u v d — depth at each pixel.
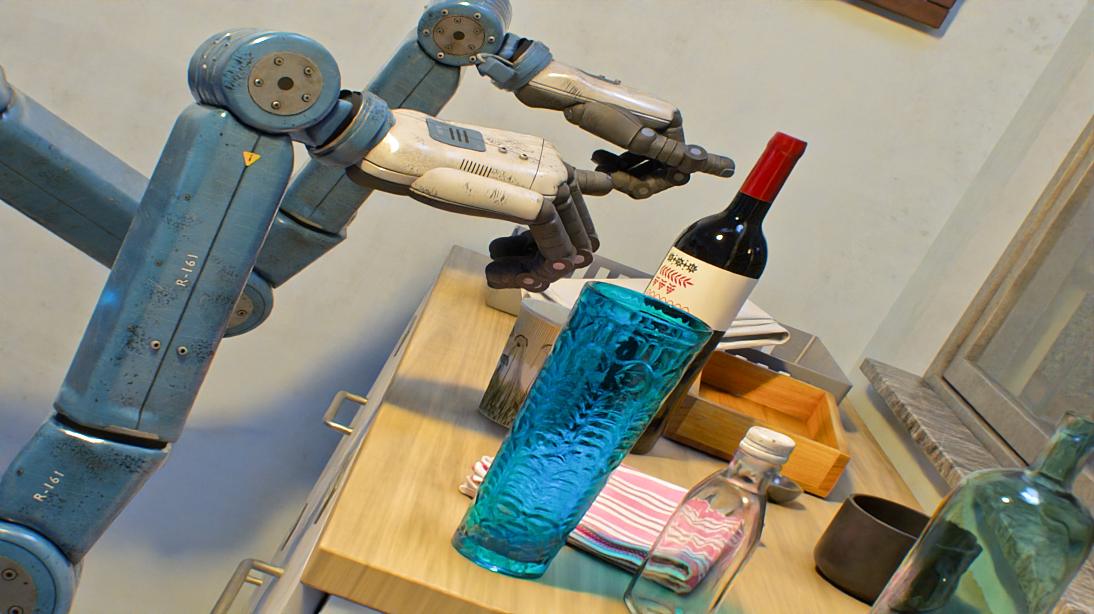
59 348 2.333
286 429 2.353
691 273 1.473
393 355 2.046
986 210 2.138
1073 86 2.093
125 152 2.276
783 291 2.303
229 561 2.394
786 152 1.470
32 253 2.306
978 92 2.244
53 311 2.322
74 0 2.235
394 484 1.190
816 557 1.359
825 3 2.223
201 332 1.212
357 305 2.315
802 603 1.273
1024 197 2.122
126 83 2.257
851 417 2.088
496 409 1.448
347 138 1.233
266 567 1.434
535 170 1.276
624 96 1.756
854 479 1.755
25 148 1.732
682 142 1.777
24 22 2.242
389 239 2.296
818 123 2.256
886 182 2.271
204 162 1.187
